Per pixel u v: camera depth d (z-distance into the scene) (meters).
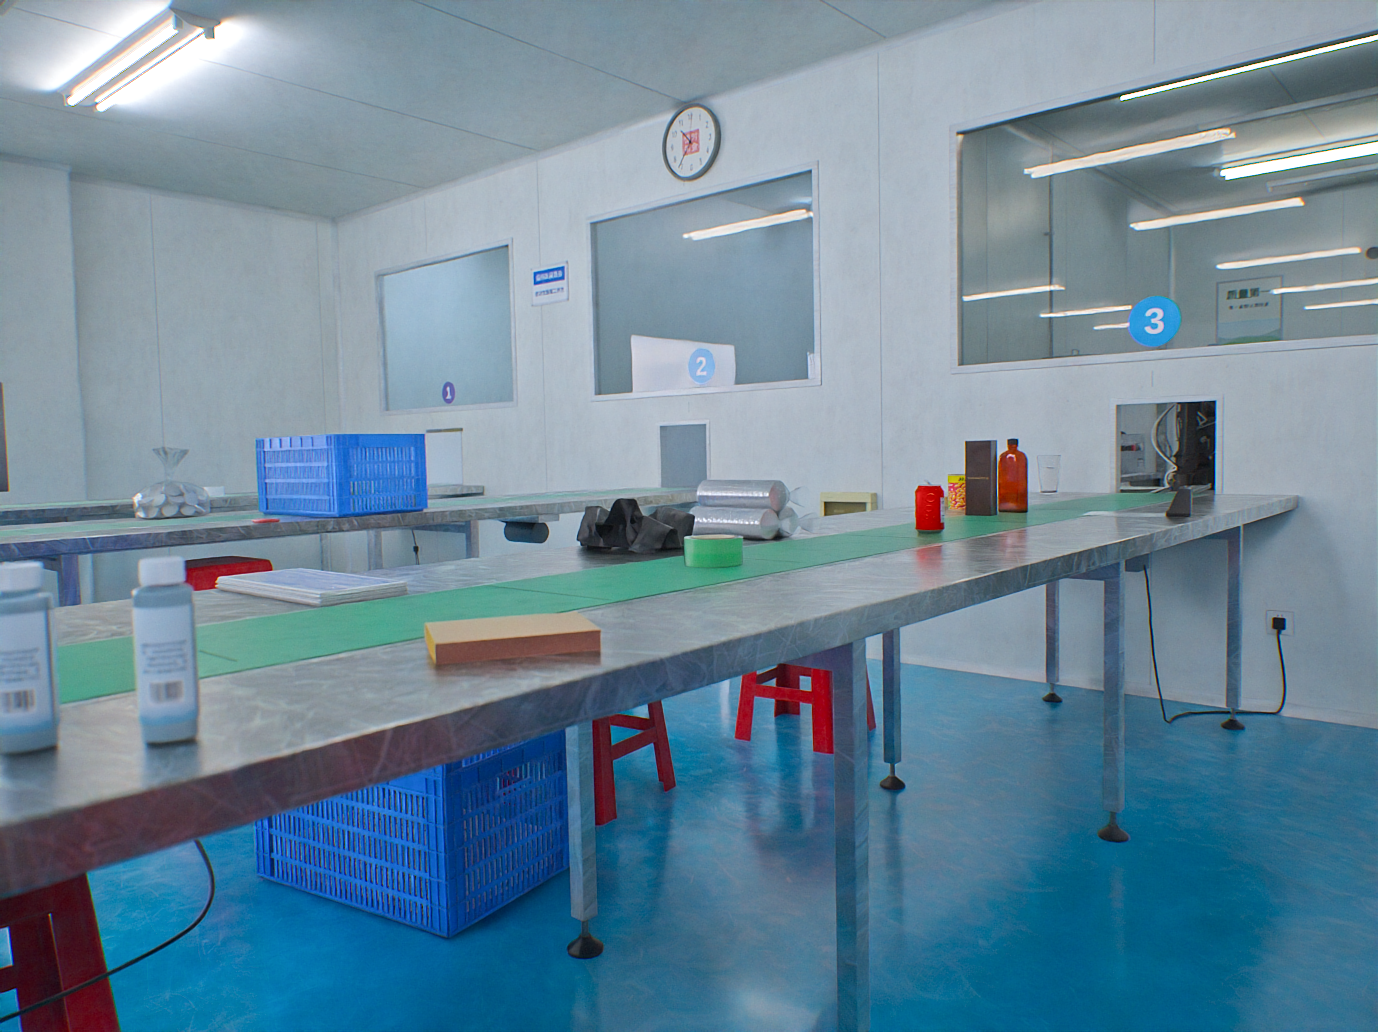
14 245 5.733
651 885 2.236
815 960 1.894
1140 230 7.302
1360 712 3.362
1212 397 3.598
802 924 2.038
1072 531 2.259
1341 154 6.123
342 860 2.155
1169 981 1.793
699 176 5.087
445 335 8.187
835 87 4.551
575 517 5.881
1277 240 7.365
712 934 2.004
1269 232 7.396
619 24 4.133
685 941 1.978
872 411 4.525
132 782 0.642
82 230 6.164
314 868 2.207
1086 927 1.999
